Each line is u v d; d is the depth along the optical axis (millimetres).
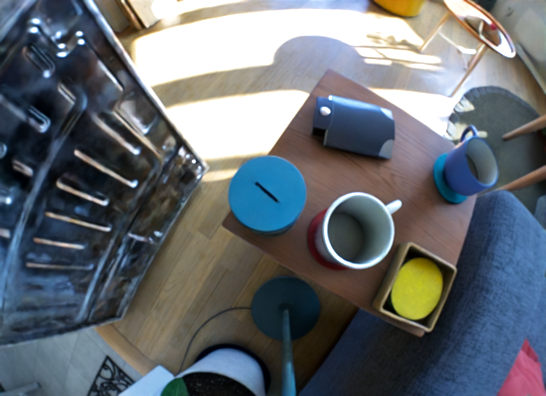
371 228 310
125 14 1103
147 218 709
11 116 176
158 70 1116
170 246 887
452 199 357
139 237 699
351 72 1087
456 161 307
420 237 348
